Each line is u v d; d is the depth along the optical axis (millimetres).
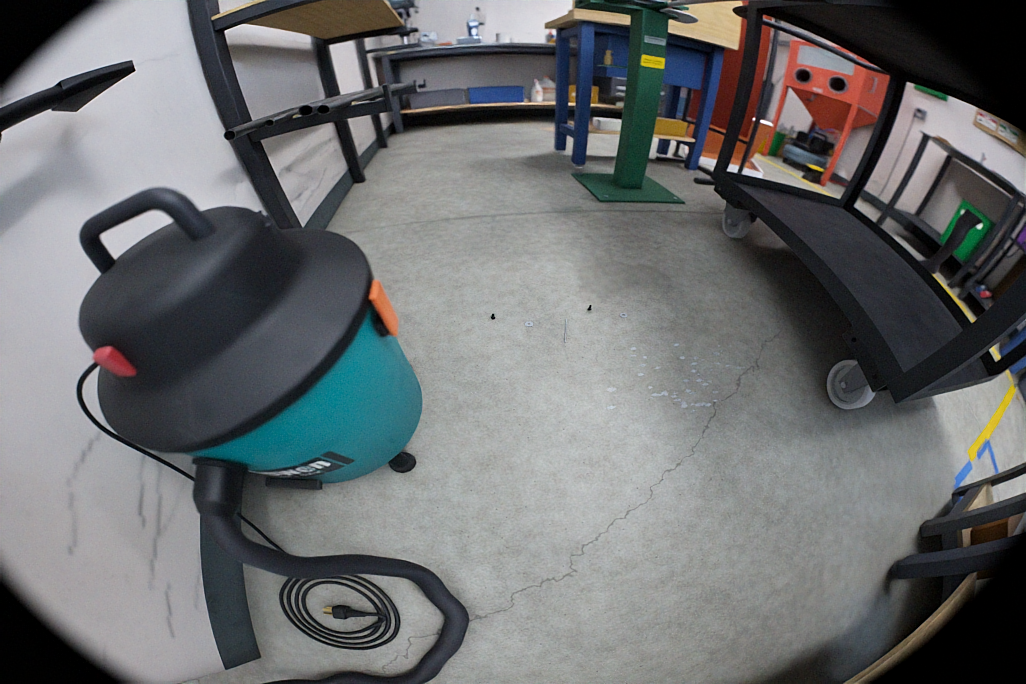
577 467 478
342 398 272
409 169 1414
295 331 223
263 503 428
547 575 355
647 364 606
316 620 280
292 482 340
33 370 140
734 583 297
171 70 218
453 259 853
